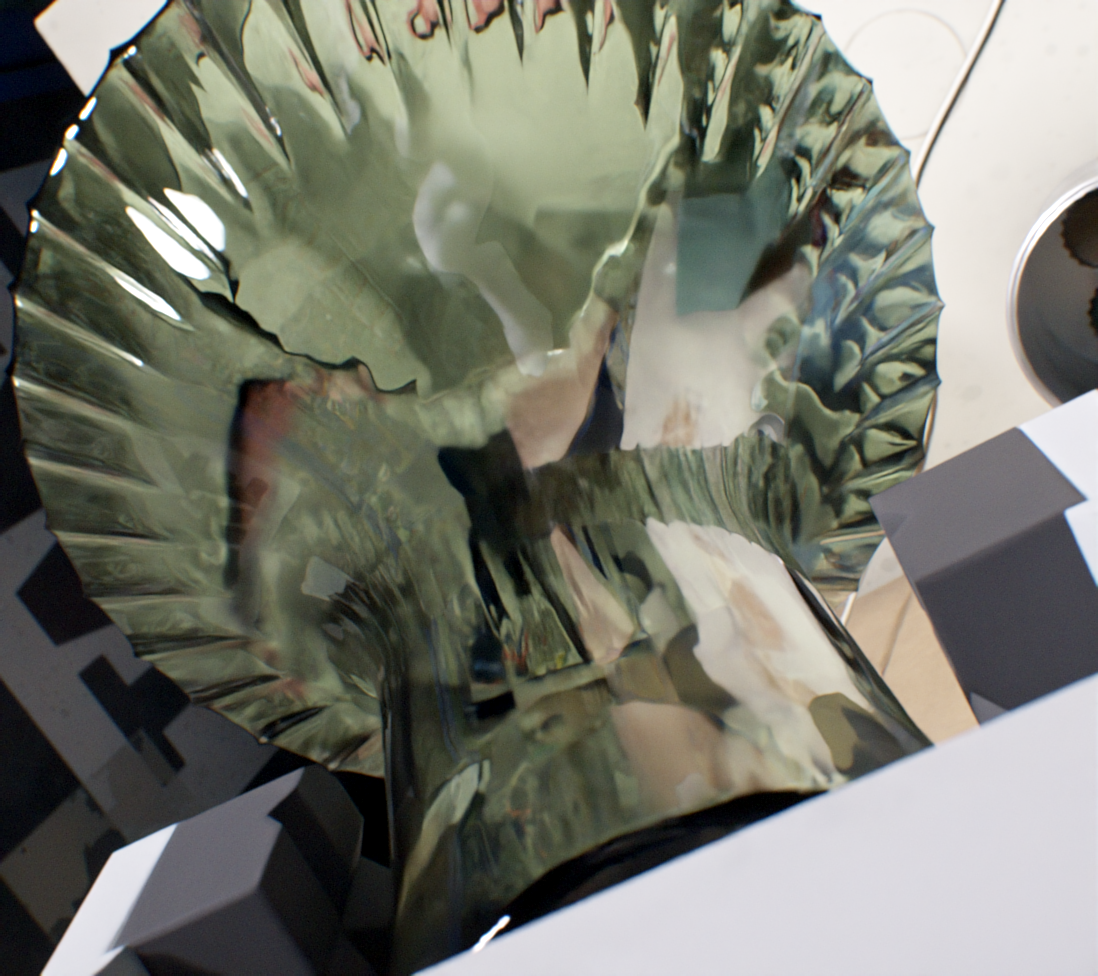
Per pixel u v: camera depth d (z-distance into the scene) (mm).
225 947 86
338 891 96
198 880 90
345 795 103
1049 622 79
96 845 847
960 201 642
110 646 929
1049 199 616
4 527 908
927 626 631
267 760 991
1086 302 637
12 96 1121
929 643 615
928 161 641
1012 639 80
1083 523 76
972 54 620
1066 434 86
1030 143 627
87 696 895
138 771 896
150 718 926
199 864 92
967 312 657
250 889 85
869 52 633
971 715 537
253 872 87
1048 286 639
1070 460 82
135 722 915
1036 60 616
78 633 914
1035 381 584
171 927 86
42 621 896
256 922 86
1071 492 79
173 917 87
